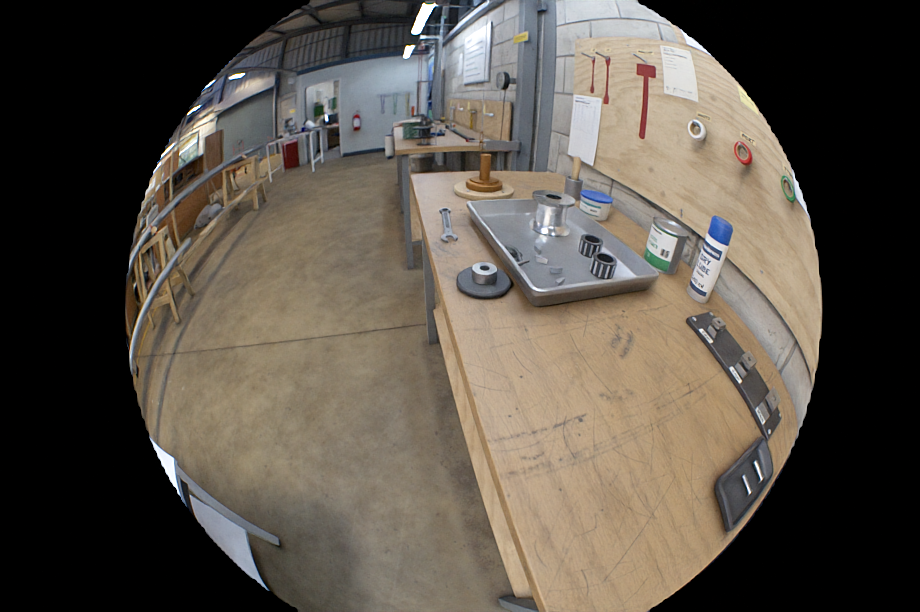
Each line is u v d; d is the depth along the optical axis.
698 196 0.627
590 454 0.328
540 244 0.728
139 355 1.221
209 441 1.020
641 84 0.669
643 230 0.879
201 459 0.907
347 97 5.183
